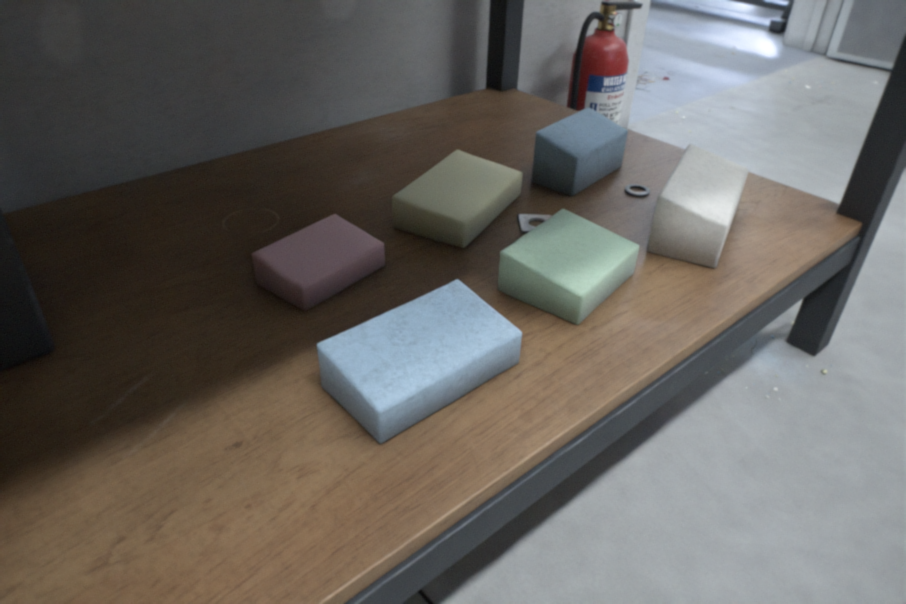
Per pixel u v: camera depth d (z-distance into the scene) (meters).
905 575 0.706
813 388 0.943
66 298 0.702
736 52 2.391
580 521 0.752
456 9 1.236
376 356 0.567
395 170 0.981
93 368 0.614
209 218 0.850
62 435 0.546
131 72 0.921
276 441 0.546
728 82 2.099
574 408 0.586
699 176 0.824
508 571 0.700
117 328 0.663
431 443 0.549
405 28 1.182
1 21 0.802
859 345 1.025
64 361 0.621
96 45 0.879
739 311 0.716
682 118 1.822
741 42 2.508
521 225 0.845
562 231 0.747
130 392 0.589
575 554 0.718
